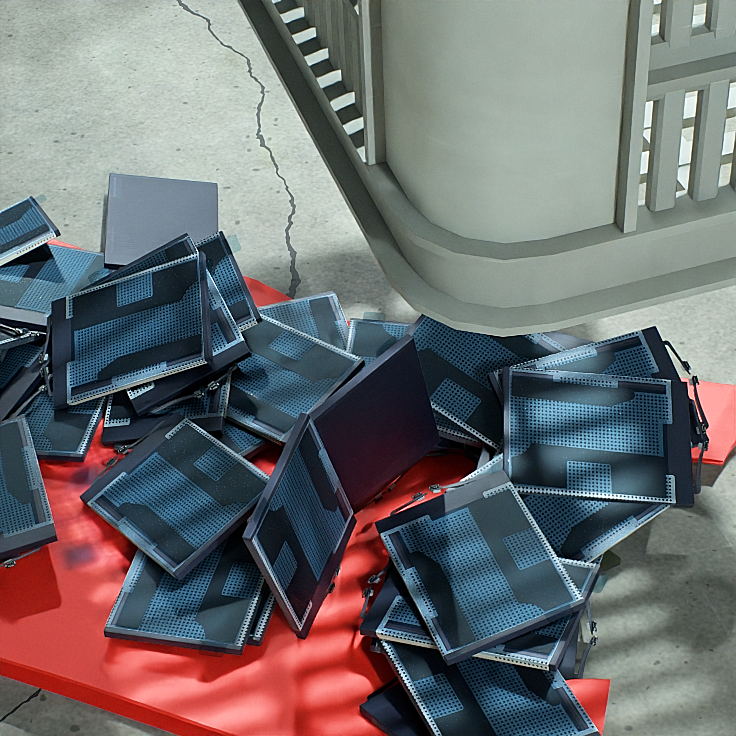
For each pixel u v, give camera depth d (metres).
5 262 0.988
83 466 0.896
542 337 0.879
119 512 0.856
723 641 0.814
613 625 0.823
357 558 0.844
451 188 0.436
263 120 1.130
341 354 0.909
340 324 0.947
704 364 0.950
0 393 0.925
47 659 0.803
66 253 1.013
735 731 0.778
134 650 0.805
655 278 0.461
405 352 0.797
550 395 0.849
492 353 0.876
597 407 0.849
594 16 0.404
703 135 0.438
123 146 1.115
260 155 1.102
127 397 0.912
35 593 0.834
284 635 0.808
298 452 0.766
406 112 0.438
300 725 0.771
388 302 0.996
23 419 0.898
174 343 0.900
